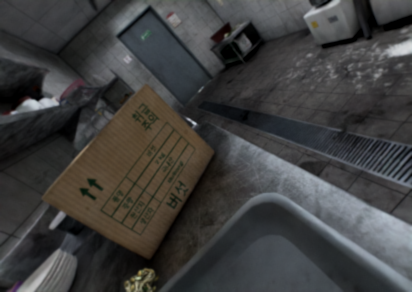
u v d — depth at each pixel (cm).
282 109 185.9
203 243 23.3
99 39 371.9
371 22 178.7
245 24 353.4
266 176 24.1
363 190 89.0
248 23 354.6
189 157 33.4
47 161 102.8
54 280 35.5
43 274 41.4
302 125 152.7
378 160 93.1
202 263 19.1
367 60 147.1
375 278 10.0
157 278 23.9
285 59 260.2
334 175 105.2
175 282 19.0
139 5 378.1
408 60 121.1
